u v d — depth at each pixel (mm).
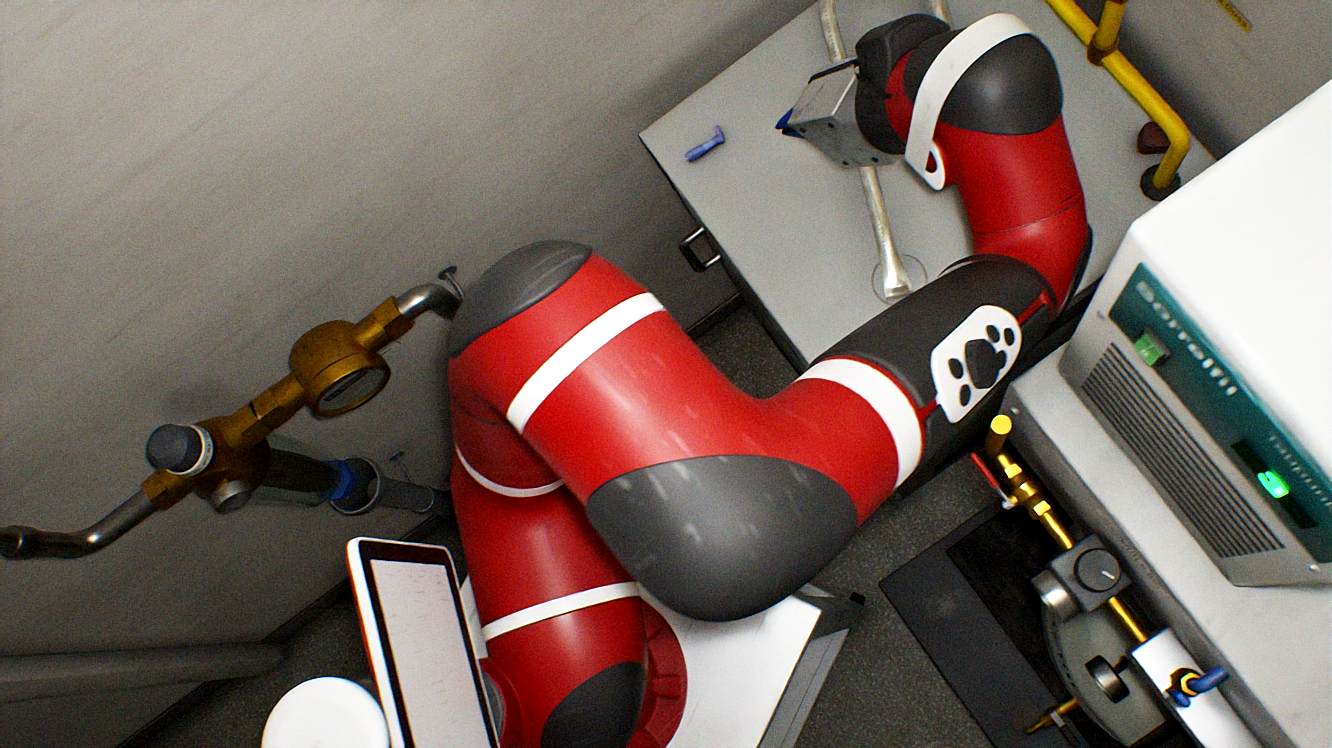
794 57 1344
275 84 1003
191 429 1252
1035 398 846
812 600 1375
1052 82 827
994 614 1867
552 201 1473
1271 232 509
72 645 1746
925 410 698
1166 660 910
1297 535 580
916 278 1271
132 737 2277
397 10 1016
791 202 1314
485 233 1440
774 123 1335
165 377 1285
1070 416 839
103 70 881
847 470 635
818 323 1283
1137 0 1218
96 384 1218
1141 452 765
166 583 1760
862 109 954
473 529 969
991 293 777
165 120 962
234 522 1721
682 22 1303
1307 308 501
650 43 1300
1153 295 539
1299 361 497
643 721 1257
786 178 1320
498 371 615
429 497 1830
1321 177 509
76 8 821
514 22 1126
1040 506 955
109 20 846
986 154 839
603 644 936
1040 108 824
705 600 591
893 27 918
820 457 625
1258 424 527
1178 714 902
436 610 881
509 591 944
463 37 1100
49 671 1696
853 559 2149
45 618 1614
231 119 1007
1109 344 668
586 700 932
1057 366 827
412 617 836
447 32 1080
